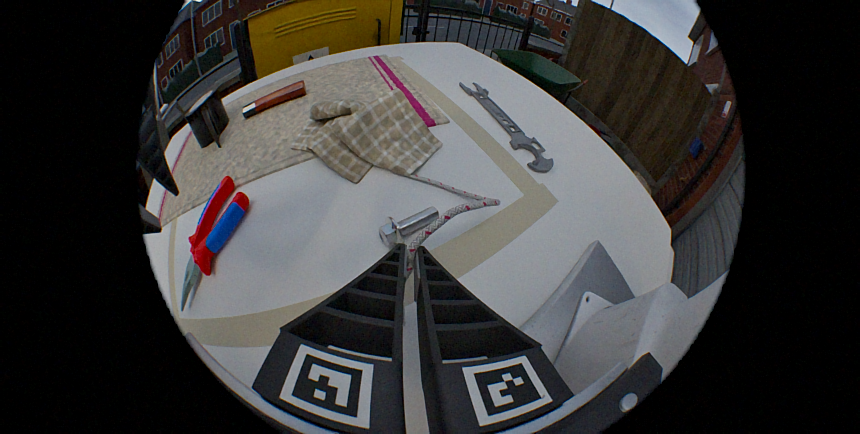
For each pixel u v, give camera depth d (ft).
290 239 0.428
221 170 0.475
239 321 0.196
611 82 5.189
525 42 5.433
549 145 0.898
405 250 0.324
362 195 0.573
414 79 1.140
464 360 0.307
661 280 0.395
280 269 0.363
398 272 0.242
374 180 0.616
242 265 0.316
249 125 0.682
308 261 0.405
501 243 0.533
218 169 0.472
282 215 0.467
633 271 0.460
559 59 6.879
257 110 0.728
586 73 6.071
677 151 3.174
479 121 0.921
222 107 0.586
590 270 0.430
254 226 0.411
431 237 0.521
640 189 0.830
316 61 1.310
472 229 0.553
